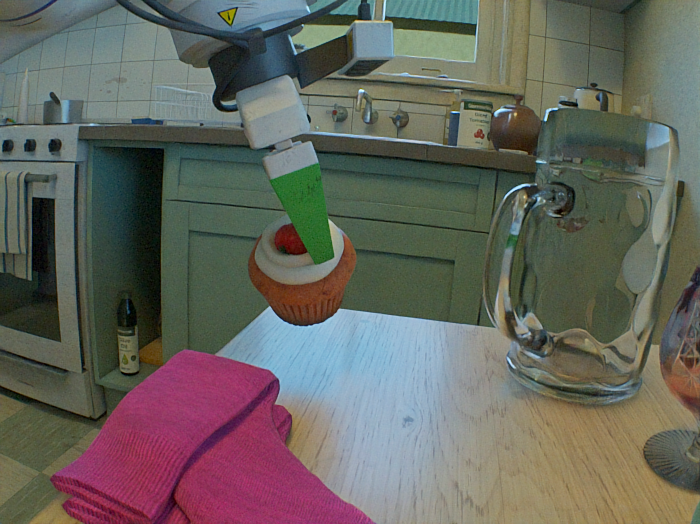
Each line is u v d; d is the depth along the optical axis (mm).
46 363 1471
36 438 1391
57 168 1332
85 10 307
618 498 247
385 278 1294
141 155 1625
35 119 1964
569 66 1626
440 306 1286
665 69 1217
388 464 279
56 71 1907
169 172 1318
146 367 1642
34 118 1964
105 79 1880
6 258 1387
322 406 338
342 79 1751
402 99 1731
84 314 1457
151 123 1548
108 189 1469
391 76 1700
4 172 1300
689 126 1074
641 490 253
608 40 1583
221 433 248
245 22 304
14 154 1356
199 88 1832
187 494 202
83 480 203
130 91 1874
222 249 1344
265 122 312
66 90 1916
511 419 337
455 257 1250
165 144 1326
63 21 303
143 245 1715
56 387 1495
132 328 1540
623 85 1604
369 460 282
